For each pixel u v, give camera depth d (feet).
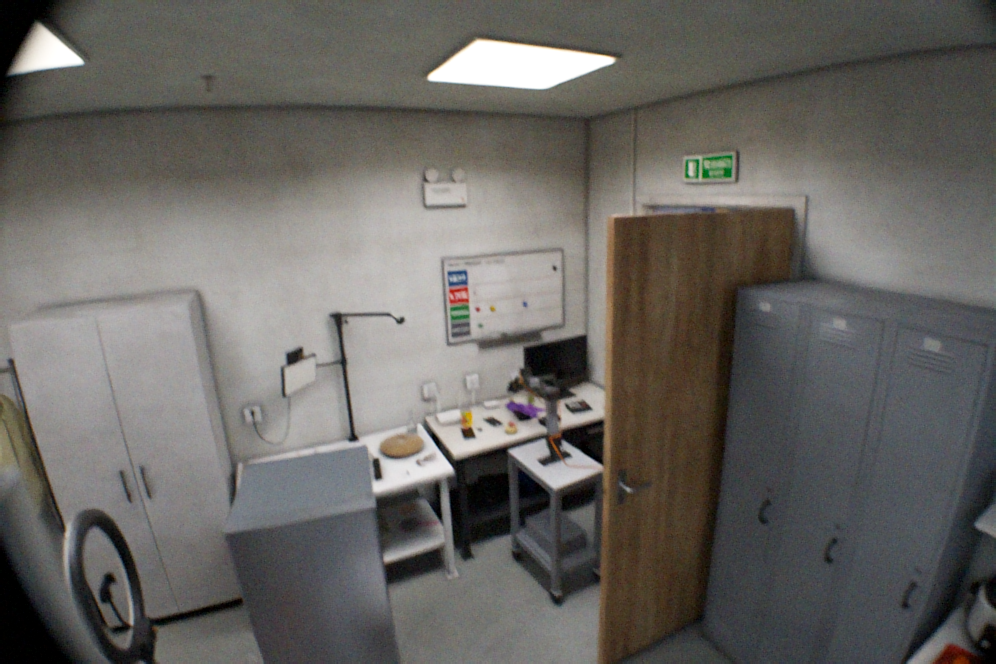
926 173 5.458
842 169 6.401
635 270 5.941
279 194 8.675
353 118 8.996
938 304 5.235
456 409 11.224
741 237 6.706
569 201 11.516
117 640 7.323
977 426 4.091
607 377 6.170
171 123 7.630
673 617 7.839
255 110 8.203
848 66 6.063
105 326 6.666
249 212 8.501
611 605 7.017
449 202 10.015
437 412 11.016
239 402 9.035
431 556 9.973
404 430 10.416
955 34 4.436
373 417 10.342
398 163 9.549
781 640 6.353
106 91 5.982
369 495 5.772
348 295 9.610
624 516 6.729
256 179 8.446
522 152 10.717
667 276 6.203
